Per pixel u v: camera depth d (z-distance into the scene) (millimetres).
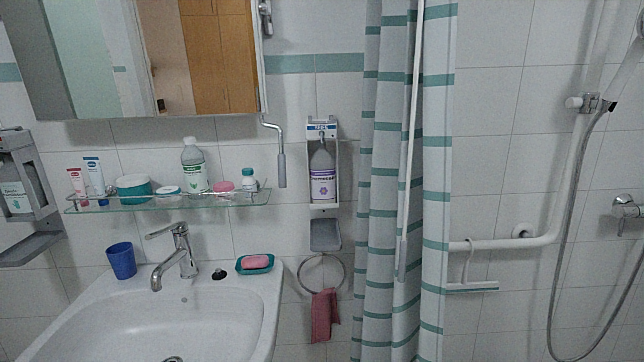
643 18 688
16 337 1167
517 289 1195
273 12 847
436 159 552
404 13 589
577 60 918
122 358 891
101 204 895
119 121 918
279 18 853
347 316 1203
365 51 781
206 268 1048
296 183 1009
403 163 607
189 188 904
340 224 1067
